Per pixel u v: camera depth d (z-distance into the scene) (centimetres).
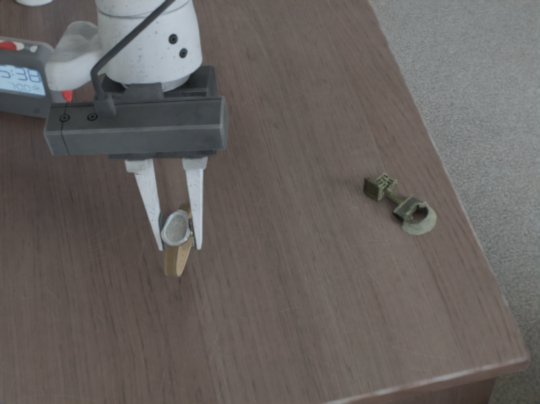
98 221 86.2
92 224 86.0
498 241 179.4
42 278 82.8
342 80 95.0
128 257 83.6
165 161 90.0
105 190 88.3
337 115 92.2
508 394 160.6
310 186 87.1
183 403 74.8
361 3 101.6
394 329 77.6
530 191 186.0
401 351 76.4
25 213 87.3
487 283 79.7
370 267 81.4
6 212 87.5
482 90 202.9
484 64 207.5
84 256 84.0
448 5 219.6
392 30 215.8
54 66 67.6
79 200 87.8
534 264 175.8
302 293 80.2
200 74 72.4
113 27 66.9
